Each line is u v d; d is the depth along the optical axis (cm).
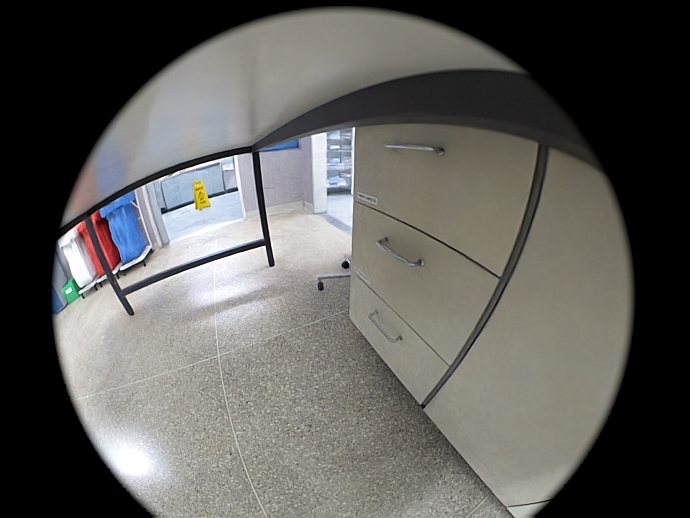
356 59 8.5
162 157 35.7
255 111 22.2
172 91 6.6
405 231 45.7
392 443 60.3
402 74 10.5
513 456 27.5
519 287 25.2
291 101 20.1
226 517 33.2
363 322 81.0
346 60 8.7
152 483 32.2
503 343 30.1
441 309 43.0
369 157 46.4
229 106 16.4
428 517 36.4
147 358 79.0
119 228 122.5
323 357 90.1
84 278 109.3
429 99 10.6
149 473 35.0
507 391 30.1
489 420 34.9
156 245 190.3
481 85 6.6
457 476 46.7
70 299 104.3
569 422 16.1
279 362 87.1
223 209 302.9
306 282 133.6
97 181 17.3
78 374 51.8
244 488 44.0
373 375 83.1
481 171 24.3
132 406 55.5
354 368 85.8
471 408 40.0
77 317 91.0
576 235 14.3
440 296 42.3
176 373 76.0
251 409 68.8
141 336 89.9
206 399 69.0
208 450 52.3
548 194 16.2
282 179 235.1
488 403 34.9
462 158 26.1
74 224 38.5
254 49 5.4
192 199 391.1
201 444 53.4
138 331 92.6
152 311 108.0
